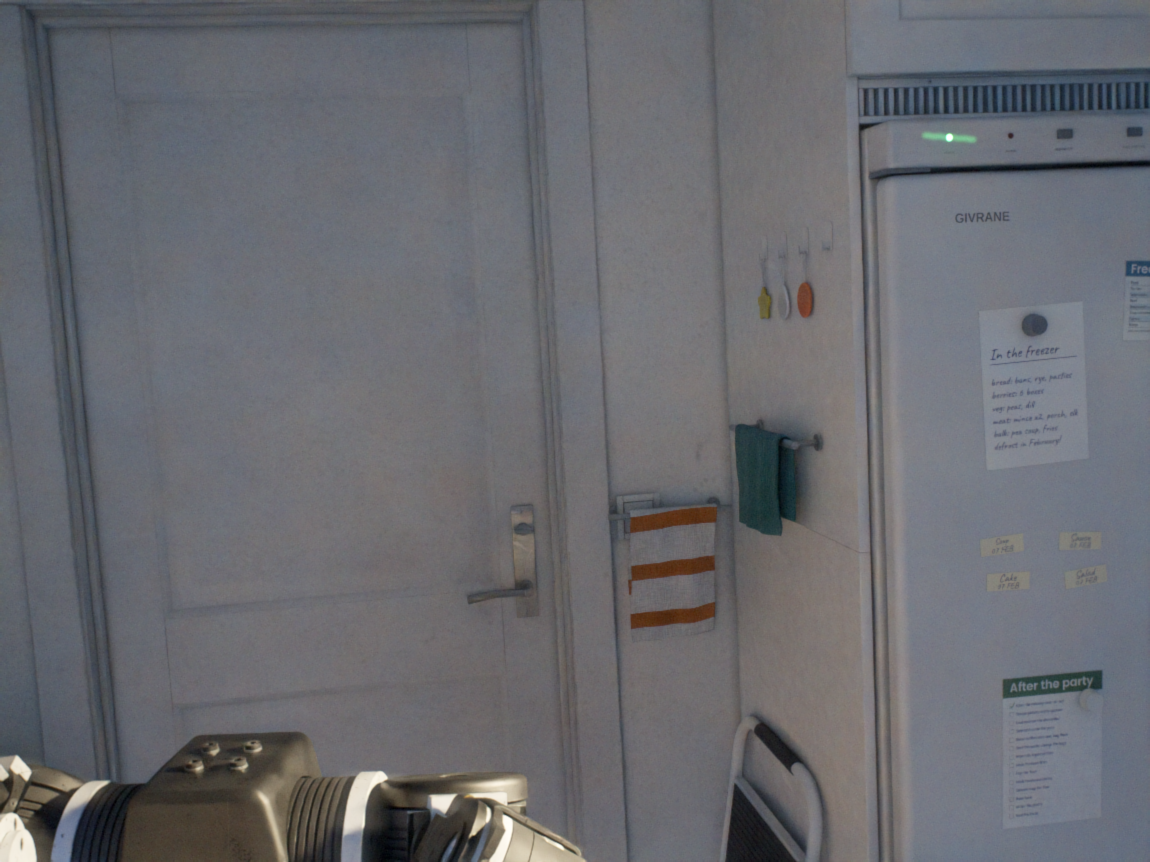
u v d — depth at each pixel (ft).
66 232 6.437
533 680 7.139
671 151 6.727
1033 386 4.915
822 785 5.784
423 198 6.763
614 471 6.849
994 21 4.924
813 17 5.204
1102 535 5.040
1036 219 4.848
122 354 6.548
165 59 6.441
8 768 2.517
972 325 4.844
